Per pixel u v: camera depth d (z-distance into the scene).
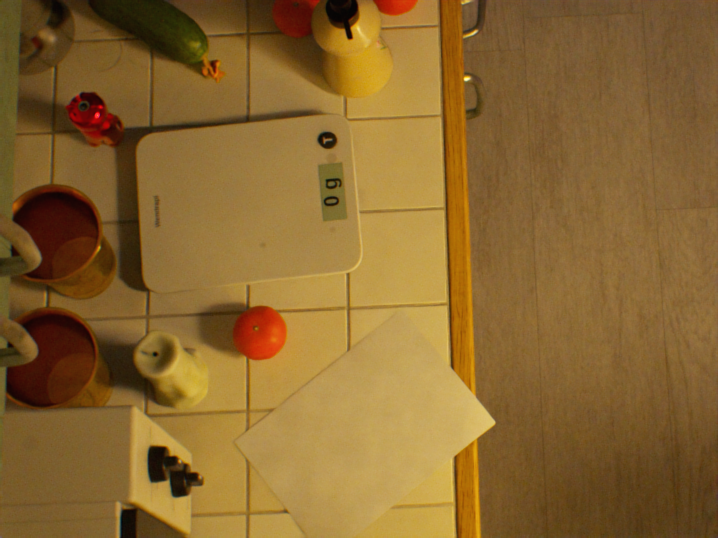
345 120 1.735
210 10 1.790
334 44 1.641
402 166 1.741
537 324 2.619
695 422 2.575
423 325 1.695
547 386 2.593
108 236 1.723
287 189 1.716
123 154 1.747
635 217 2.665
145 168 1.723
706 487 2.548
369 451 1.660
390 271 1.710
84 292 1.677
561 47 2.744
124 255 1.717
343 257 1.696
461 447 1.660
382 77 1.737
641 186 2.678
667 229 2.659
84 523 1.390
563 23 2.755
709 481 2.551
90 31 1.784
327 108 1.759
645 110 2.713
